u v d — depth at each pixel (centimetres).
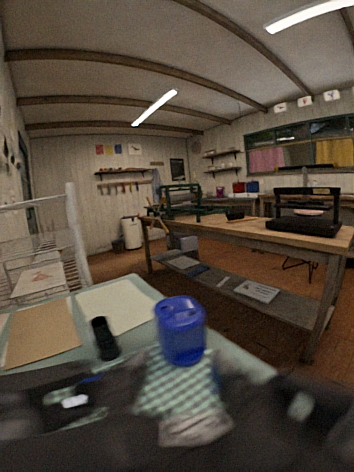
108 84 165.5
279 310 106.4
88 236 341.6
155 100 222.3
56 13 57.7
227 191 366.7
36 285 58.3
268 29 76.3
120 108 232.3
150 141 382.6
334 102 161.2
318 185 217.8
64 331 30.6
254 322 128.1
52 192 293.7
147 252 237.9
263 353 97.5
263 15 71.9
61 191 302.4
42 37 74.1
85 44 96.9
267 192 292.8
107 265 286.0
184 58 134.8
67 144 293.2
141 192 389.8
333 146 180.1
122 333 30.7
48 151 277.0
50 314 36.1
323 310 71.8
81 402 5.7
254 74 157.5
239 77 167.0
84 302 41.3
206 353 24.6
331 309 92.8
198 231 145.5
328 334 95.3
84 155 314.2
